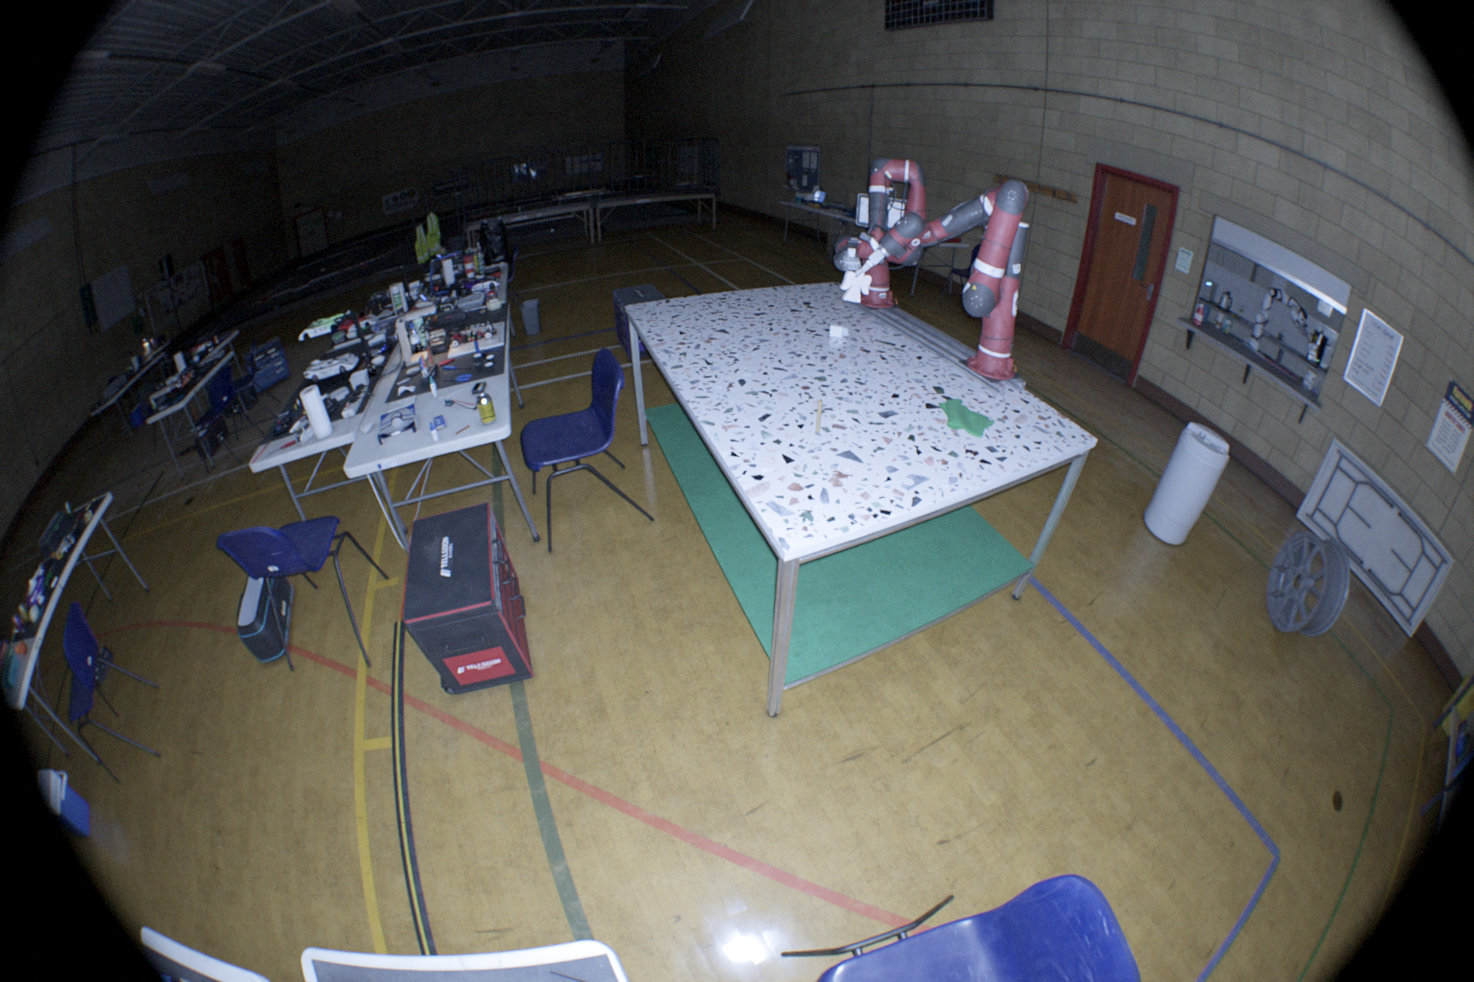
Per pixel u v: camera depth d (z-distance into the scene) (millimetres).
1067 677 1683
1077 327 4603
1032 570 1935
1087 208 3930
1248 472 2875
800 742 1560
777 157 9197
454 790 1277
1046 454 1477
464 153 17517
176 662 1232
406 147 16004
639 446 3039
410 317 2214
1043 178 4287
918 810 1318
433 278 4209
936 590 1838
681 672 1795
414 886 929
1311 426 2224
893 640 1670
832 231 7522
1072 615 1946
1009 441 1536
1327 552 1331
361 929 717
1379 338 1389
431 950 755
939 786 1383
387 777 1244
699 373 1882
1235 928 505
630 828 1274
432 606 1371
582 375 3853
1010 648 1839
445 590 1432
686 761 1493
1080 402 3704
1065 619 1933
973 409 1706
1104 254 4007
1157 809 1100
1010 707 1609
